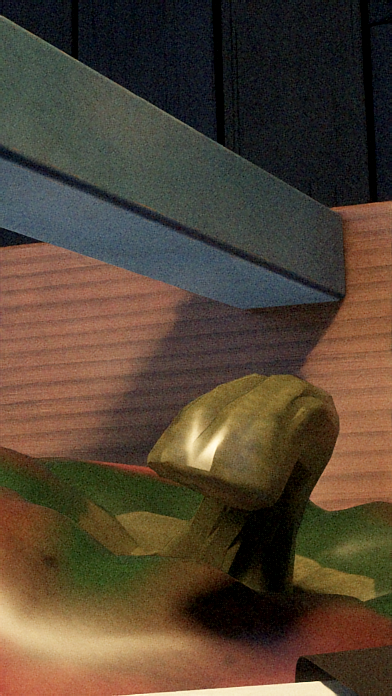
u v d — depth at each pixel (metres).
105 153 0.302
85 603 0.087
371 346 0.437
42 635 0.084
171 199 0.330
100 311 0.485
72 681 0.082
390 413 0.429
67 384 0.485
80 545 0.094
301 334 0.448
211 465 0.076
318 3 1.436
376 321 0.438
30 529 0.093
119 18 1.549
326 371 0.442
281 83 1.436
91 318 0.486
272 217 0.390
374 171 1.383
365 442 0.431
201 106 1.475
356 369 0.437
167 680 0.083
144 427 0.467
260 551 0.109
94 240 0.344
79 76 0.296
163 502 0.132
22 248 0.506
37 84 0.279
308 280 0.412
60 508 0.116
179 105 1.488
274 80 1.440
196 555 0.110
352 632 0.089
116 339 0.480
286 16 1.450
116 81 1.532
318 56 1.423
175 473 0.077
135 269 0.384
